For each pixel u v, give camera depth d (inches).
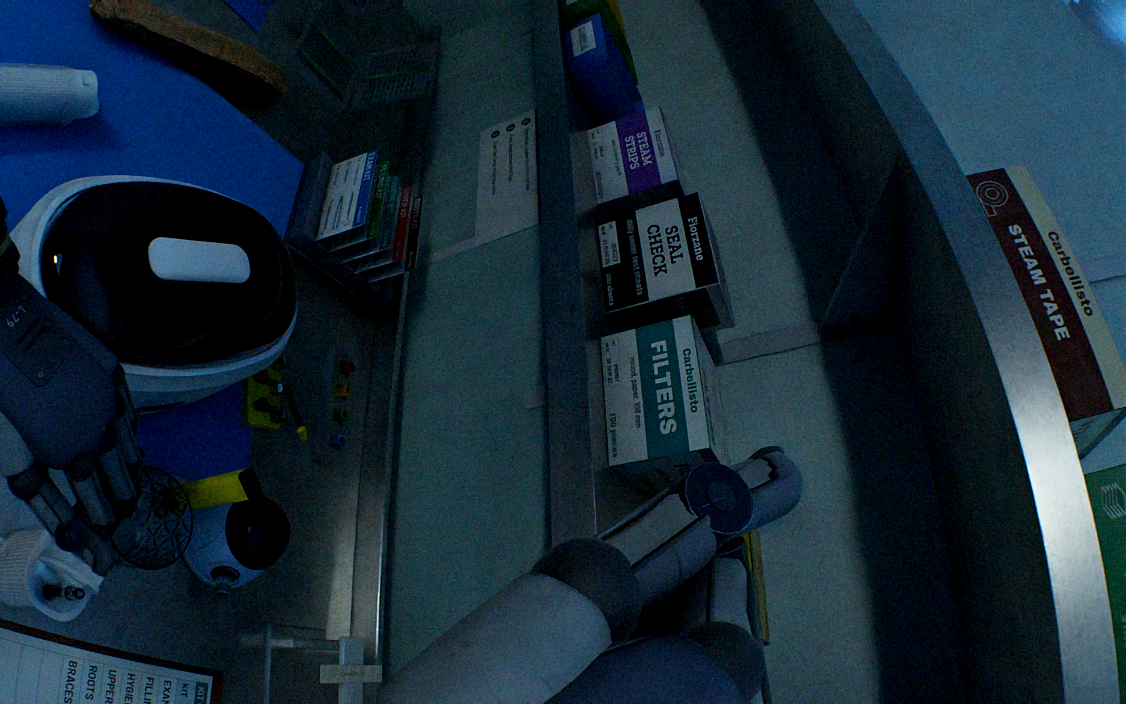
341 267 31.92
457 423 34.09
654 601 4.32
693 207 23.23
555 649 3.49
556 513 17.53
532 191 37.83
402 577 32.16
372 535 30.35
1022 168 15.39
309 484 28.55
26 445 8.55
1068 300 13.50
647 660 3.53
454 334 36.69
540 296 34.50
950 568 19.75
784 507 5.06
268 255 20.57
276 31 30.93
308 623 26.42
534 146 39.47
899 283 20.54
